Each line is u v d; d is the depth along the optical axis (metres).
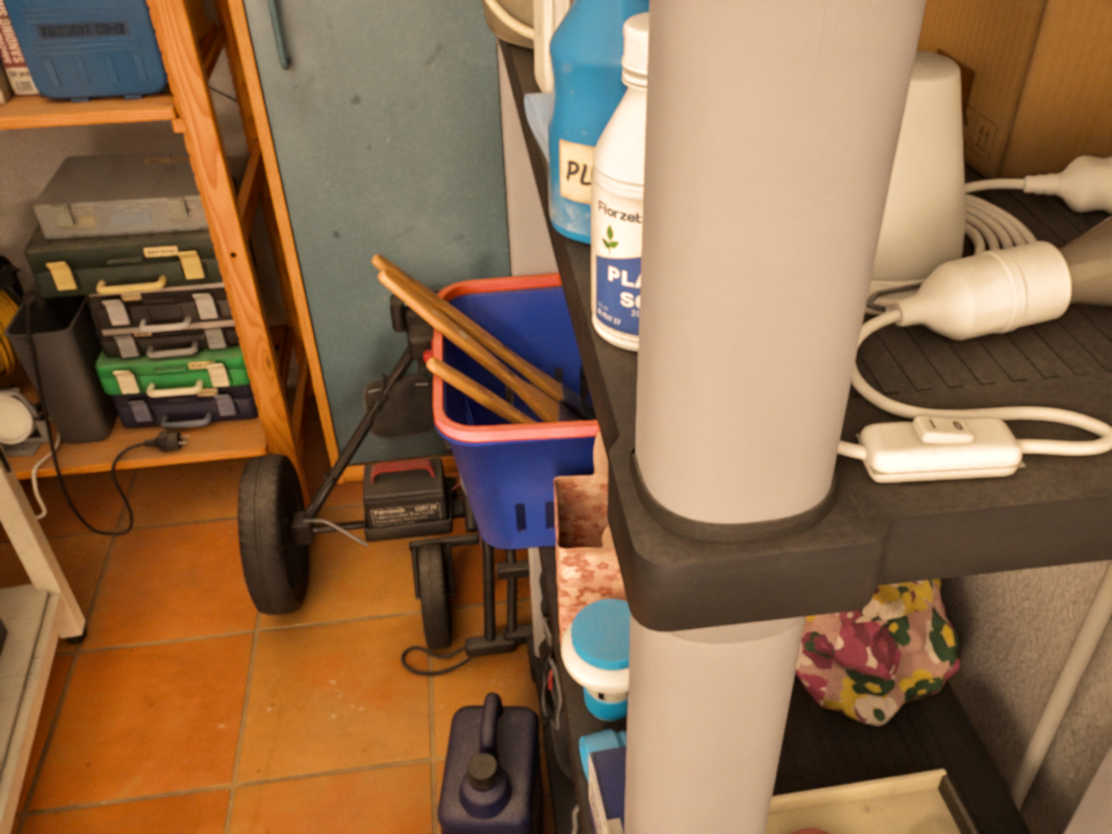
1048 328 0.503
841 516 0.399
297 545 1.965
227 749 1.675
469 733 1.428
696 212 0.311
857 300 0.337
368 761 1.649
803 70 0.278
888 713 0.930
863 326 0.484
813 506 0.392
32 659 1.664
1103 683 0.810
